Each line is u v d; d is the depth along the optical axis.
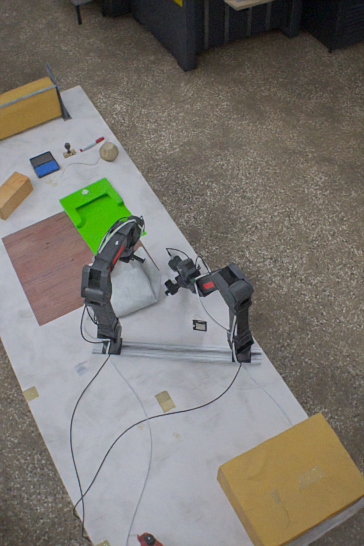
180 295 2.235
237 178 3.778
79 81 4.386
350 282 3.319
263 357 2.085
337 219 3.581
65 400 1.997
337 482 1.644
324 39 4.492
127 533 1.739
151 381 2.037
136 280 2.182
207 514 1.773
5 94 2.633
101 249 1.783
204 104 4.199
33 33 4.809
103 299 1.756
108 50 4.616
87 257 2.339
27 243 2.383
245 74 4.403
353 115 4.133
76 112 2.842
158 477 1.843
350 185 3.741
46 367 2.068
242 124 4.072
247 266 3.389
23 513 2.599
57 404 1.988
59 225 2.433
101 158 2.654
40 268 2.311
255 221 3.576
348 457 1.691
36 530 2.554
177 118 4.115
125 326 2.162
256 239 3.498
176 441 1.913
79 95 2.919
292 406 1.977
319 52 4.580
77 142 2.718
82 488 1.821
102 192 2.495
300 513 1.597
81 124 2.790
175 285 2.139
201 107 4.180
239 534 1.735
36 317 2.184
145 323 2.168
